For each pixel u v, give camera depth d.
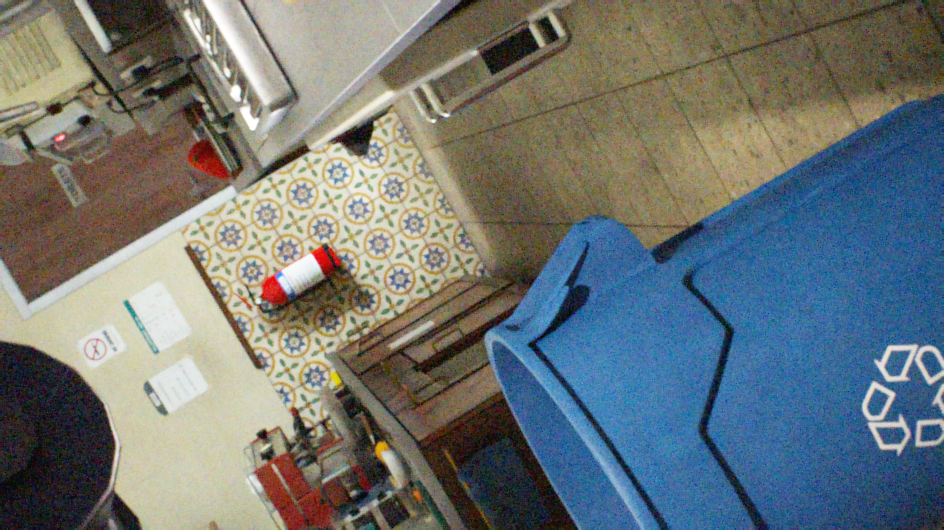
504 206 5.740
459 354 5.336
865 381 1.769
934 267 1.812
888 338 1.783
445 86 5.498
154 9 3.287
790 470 1.745
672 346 1.786
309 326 6.886
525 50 2.364
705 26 2.809
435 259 6.987
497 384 4.288
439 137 6.231
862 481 1.772
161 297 6.749
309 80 1.199
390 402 4.902
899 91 2.226
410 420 4.446
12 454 0.070
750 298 1.825
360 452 5.728
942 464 1.813
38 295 6.659
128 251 6.714
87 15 3.418
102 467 0.072
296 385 6.884
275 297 6.689
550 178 4.743
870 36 2.214
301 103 1.366
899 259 1.820
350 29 0.856
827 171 1.946
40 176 6.640
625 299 1.874
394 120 6.925
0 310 6.613
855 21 2.232
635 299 1.865
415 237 6.965
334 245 6.894
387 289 6.949
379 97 1.150
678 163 3.434
